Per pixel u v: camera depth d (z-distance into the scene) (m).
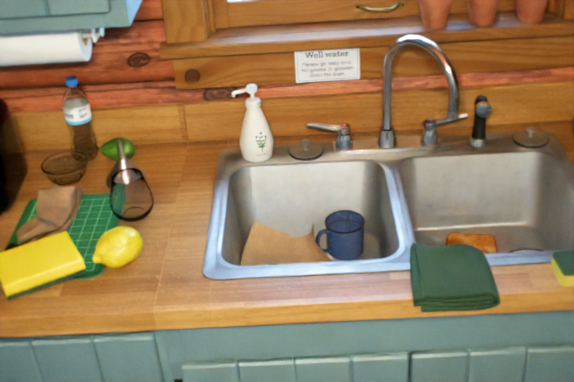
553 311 1.480
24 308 1.449
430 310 1.388
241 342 1.520
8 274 1.477
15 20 1.479
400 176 1.745
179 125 1.920
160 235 1.618
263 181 1.835
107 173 1.842
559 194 1.737
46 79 1.893
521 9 1.768
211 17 1.830
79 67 1.867
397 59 1.835
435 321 1.493
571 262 1.412
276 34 1.814
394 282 1.446
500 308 1.417
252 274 1.486
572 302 1.410
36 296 1.476
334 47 1.785
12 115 1.906
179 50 1.788
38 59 1.624
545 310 1.420
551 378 1.543
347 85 1.900
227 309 1.417
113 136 1.936
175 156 1.890
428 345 1.525
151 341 1.489
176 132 1.931
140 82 1.920
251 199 1.857
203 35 1.801
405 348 1.529
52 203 1.662
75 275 1.511
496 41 1.812
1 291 1.495
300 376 1.539
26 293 1.476
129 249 1.504
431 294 1.363
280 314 1.423
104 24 1.483
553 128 1.891
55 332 1.445
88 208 1.715
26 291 1.474
